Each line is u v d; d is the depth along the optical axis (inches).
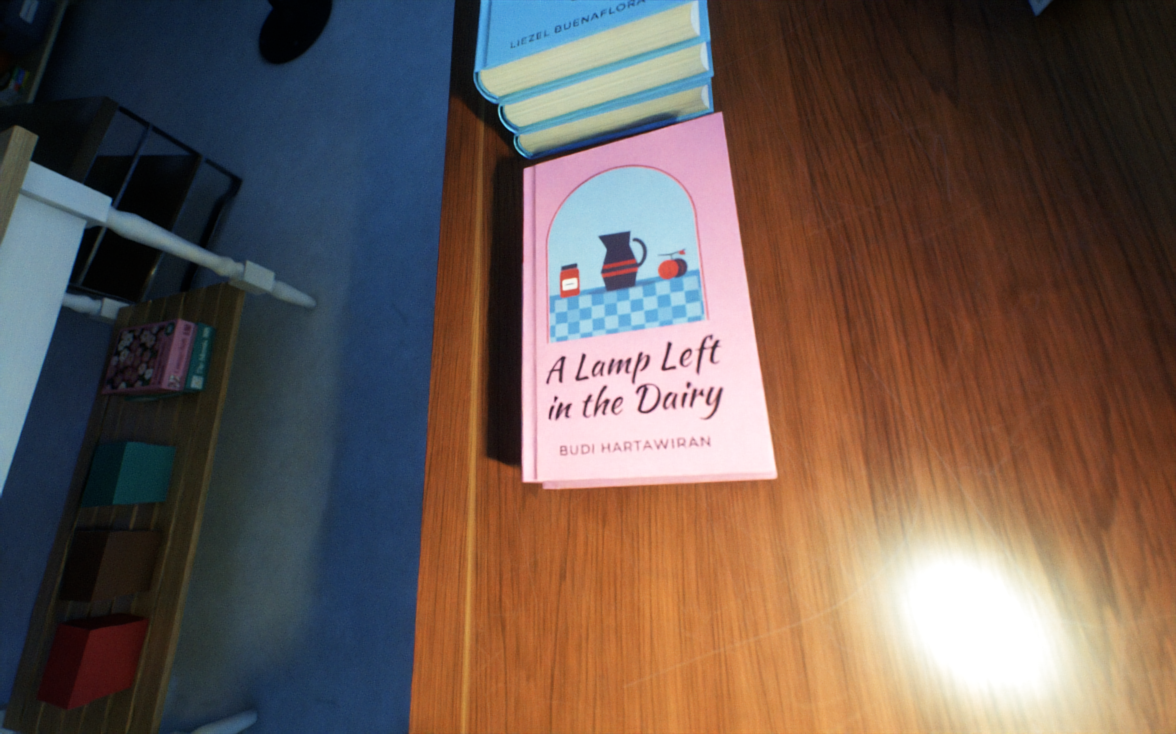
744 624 10.60
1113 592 8.74
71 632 43.54
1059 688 8.68
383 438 52.87
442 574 13.54
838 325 11.44
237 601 54.55
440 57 66.06
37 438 78.17
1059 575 9.03
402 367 54.43
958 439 10.06
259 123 78.63
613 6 11.75
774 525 10.87
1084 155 10.56
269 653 51.15
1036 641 8.92
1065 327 9.91
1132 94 10.54
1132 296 9.67
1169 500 8.78
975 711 8.98
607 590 11.82
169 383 49.60
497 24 13.14
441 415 14.91
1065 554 9.07
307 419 57.79
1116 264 9.89
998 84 11.54
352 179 66.26
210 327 54.07
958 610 9.39
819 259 11.98
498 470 13.72
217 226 75.44
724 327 10.29
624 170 12.23
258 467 58.74
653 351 10.73
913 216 11.45
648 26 11.74
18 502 75.34
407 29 70.46
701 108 14.11
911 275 11.15
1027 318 10.17
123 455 47.55
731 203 10.95
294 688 48.94
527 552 12.80
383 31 72.53
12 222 37.32
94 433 58.06
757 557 10.83
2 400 35.73
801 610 10.29
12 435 35.99
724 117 13.97
